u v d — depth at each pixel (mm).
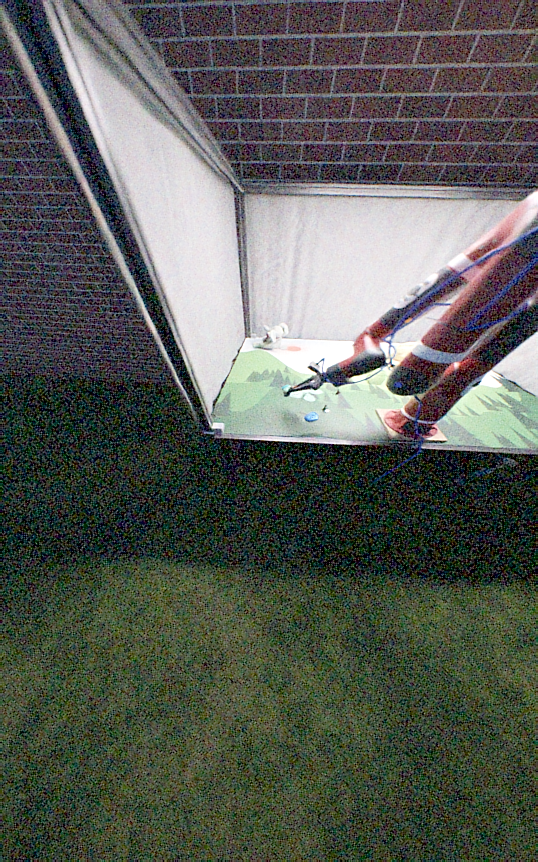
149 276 360
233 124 954
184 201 550
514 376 1202
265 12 751
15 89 930
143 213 402
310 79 848
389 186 950
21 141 1053
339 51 796
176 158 494
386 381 621
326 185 958
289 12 747
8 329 2066
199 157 629
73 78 211
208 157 611
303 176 1065
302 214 1076
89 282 1610
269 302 1463
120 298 1695
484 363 558
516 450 788
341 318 1524
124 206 289
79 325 1950
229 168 763
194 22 776
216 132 977
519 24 730
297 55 810
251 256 1244
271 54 813
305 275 1311
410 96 859
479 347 498
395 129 927
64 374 2574
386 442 804
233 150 1016
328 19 751
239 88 879
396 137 944
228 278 1076
